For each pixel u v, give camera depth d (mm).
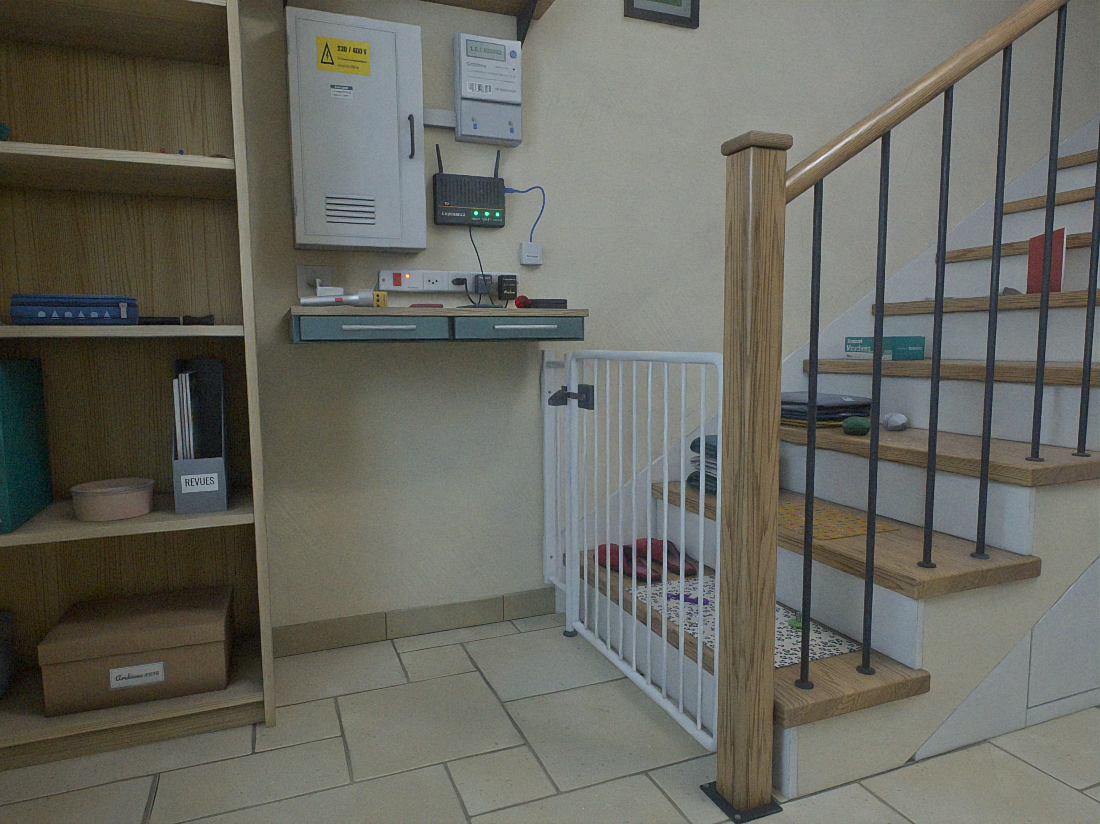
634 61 2058
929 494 1352
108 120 1572
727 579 1210
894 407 2062
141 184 1507
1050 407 1652
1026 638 1449
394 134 1728
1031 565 1406
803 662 1275
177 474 1443
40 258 1550
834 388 2277
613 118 2050
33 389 1485
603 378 2116
